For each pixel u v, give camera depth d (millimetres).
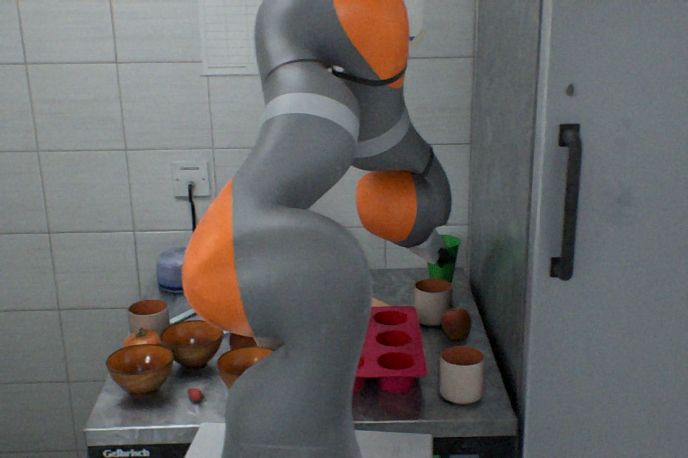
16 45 2138
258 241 1175
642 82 1462
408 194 1638
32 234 2292
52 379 2428
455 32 2143
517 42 1655
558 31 1434
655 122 1484
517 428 1744
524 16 1592
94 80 2167
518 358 1700
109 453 1678
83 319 2372
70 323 2375
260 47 1389
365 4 1353
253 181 1239
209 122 2205
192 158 2234
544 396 1649
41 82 2167
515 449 1759
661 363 1630
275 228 1183
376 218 1634
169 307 2120
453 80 2181
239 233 1189
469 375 1678
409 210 1636
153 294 2189
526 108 1586
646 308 1594
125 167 2239
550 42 1439
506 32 1758
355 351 1231
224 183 2256
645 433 1677
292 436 1234
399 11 1382
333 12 1360
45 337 2387
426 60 2164
